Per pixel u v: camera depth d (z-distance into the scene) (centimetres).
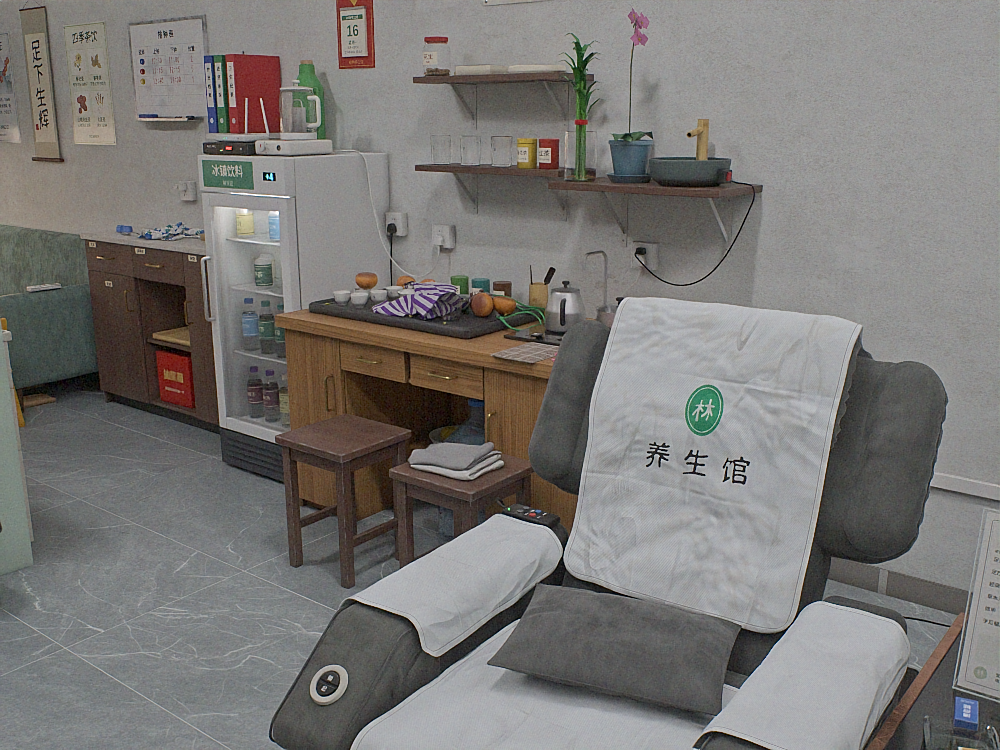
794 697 153.1
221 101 404.3
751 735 143.6
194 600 295.0
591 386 224.0
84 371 498.5
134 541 335.8
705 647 177.3
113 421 467.0
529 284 343.8
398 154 383.1
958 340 270.3
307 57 403.0
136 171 493.6
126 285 460.7
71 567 316.4
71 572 312.9
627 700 173.7
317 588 302.6
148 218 495.4
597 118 325.8
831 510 189.9
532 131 342.7
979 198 259.8
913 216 271.0
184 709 240.8
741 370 199.3
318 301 352.6
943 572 285.8
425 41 341.2
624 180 300.3
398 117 379.3
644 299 218.5
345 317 339.1
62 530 344.6
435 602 183.6
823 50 276.7
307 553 326.7
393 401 357.2
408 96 374.0
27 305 469.4
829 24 274.3
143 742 227.9
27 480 391.7
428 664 182.5
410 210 385.2
